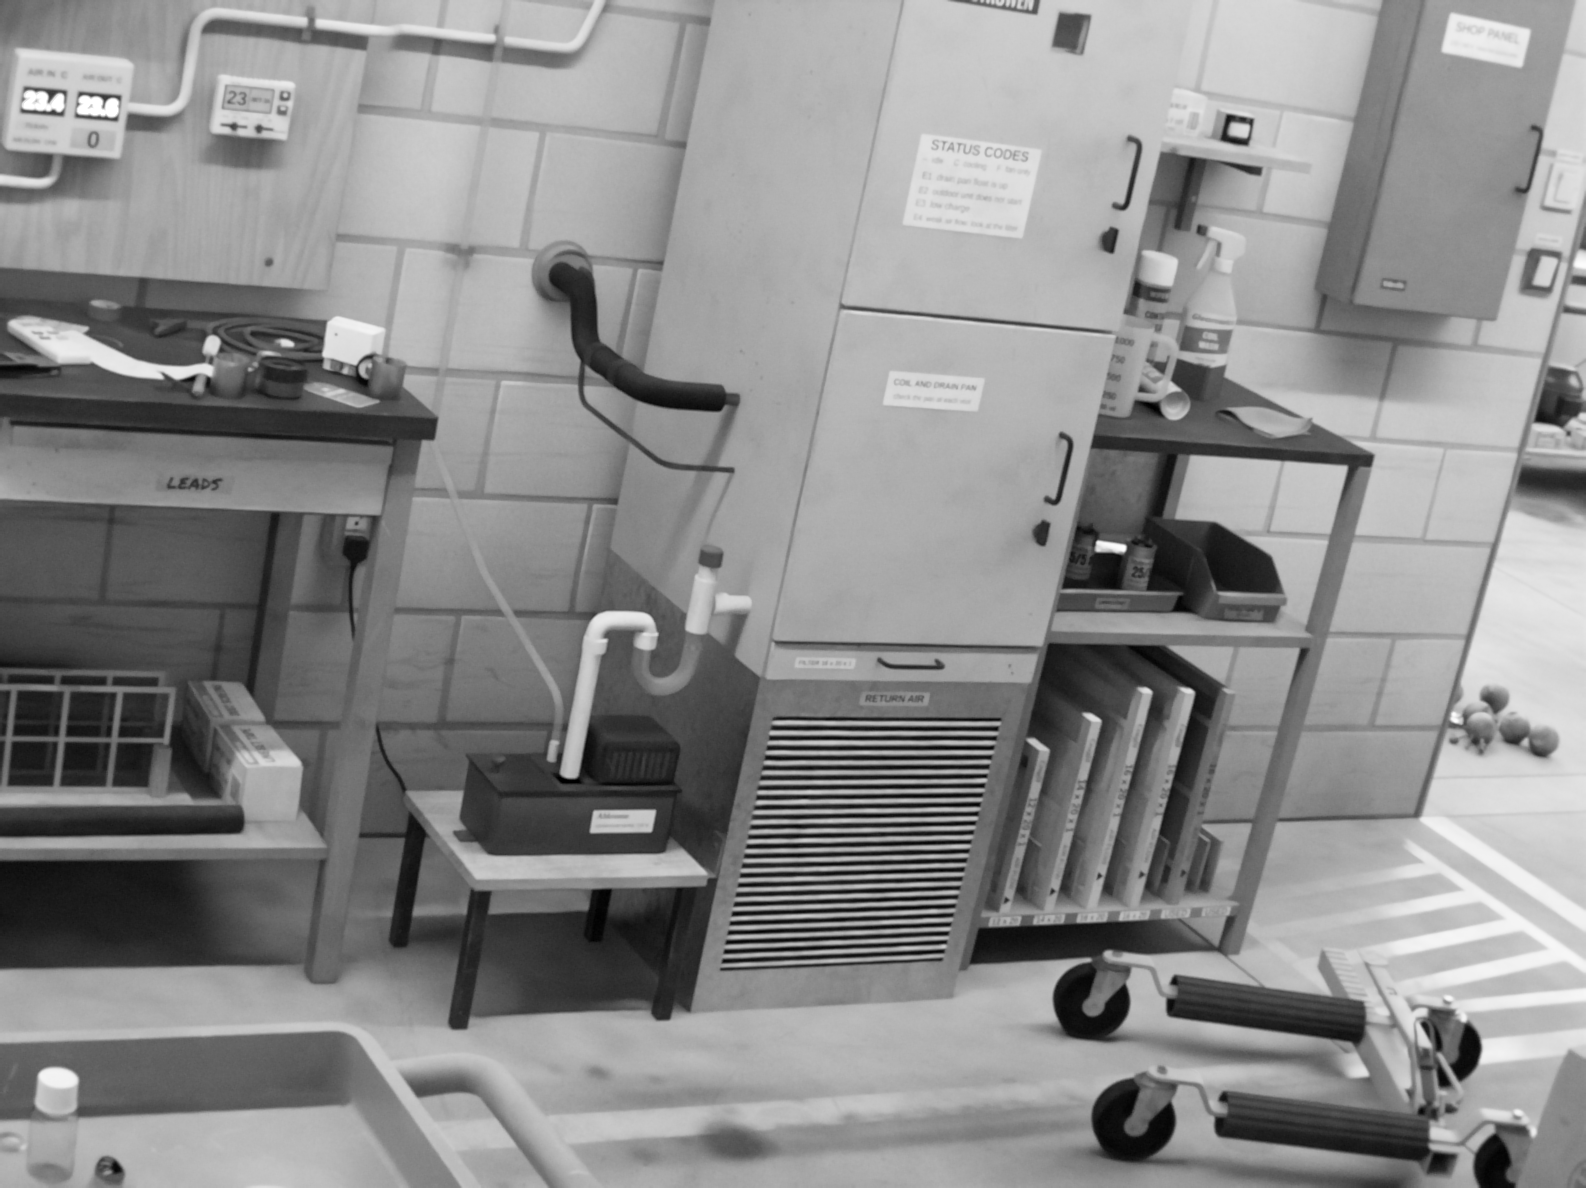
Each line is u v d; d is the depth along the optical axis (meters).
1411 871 5.342
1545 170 5.195
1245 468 5.110
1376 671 5.450
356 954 4.124
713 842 4.110
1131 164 3.964
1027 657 4.200
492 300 4.304
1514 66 4.915
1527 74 4.935
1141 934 4.792
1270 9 4.774
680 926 4.072
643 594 4.348
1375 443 5.238
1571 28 5.104
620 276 4.390
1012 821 4.502
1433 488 5.349
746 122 4.100
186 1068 2.080
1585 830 5.777
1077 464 4.110
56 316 3.866
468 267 4.266
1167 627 4.479
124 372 3.649
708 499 4.166
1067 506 4.129
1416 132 4.863
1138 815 4.630
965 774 4.256
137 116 3.881
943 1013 4.336
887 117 3.757
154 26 3.845
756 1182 3.710
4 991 3.774
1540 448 8.687
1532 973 4.950
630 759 4.015
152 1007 3.827
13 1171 1.932
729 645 4.093
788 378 3.963
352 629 4.302
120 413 3.542
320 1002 3.952
